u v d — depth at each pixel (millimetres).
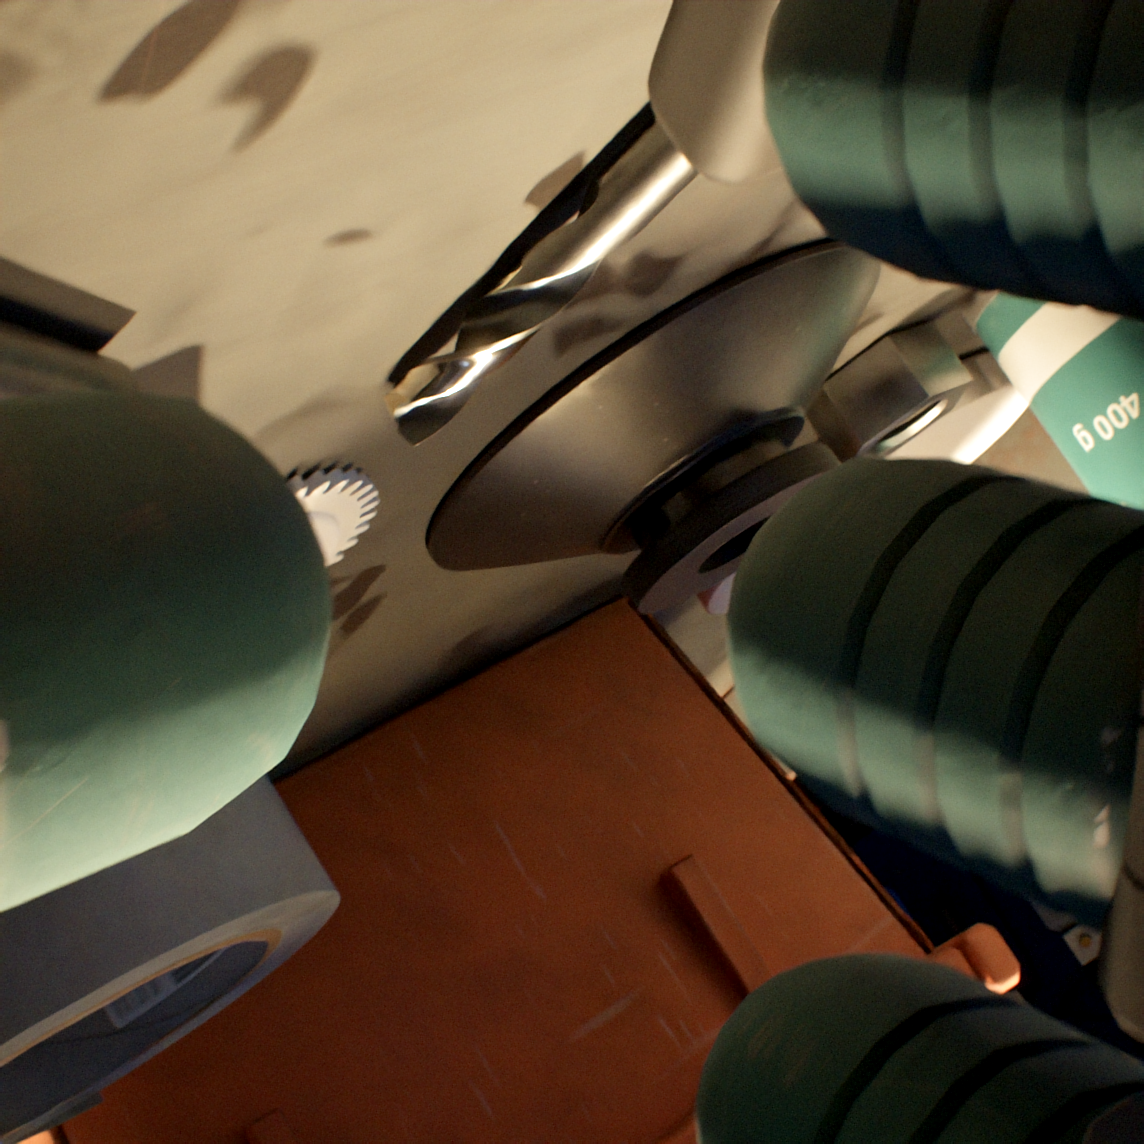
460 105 252
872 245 138
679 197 322
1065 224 121
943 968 159
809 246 381
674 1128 475
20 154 207
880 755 136
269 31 213
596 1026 495
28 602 122
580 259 294
